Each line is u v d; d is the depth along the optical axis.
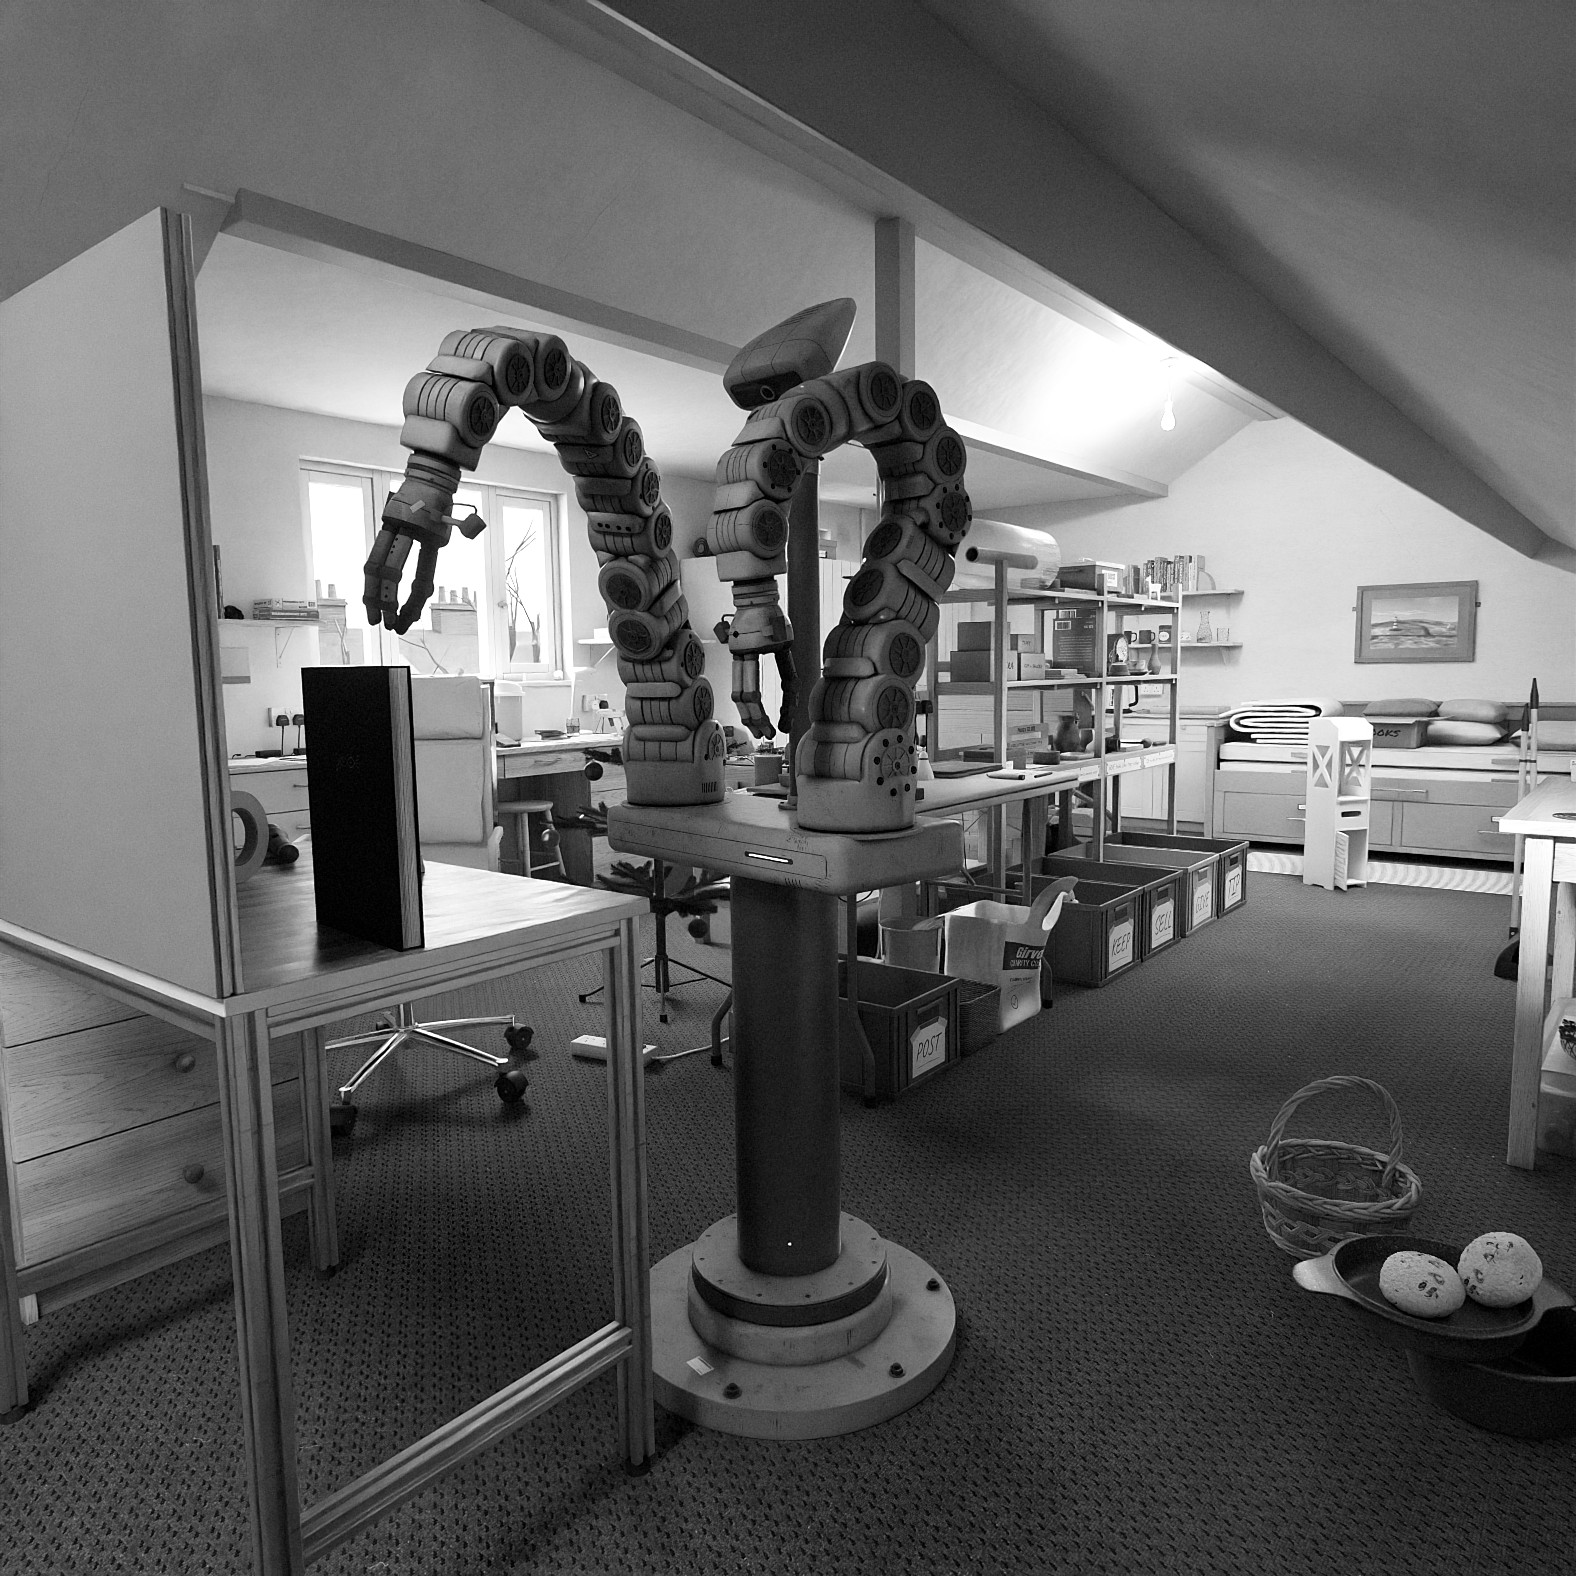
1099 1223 2.207
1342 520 6.848
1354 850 5.421
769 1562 1.385
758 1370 1.687
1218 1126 2.655
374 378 4.326
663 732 1.829
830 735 1.539
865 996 3.265
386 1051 2.882
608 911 1.413
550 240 3.244
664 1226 2.220
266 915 1.397
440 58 2.611
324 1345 1.845
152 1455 1.591
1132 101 1.054
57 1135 1.916
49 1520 1.472
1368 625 6.805
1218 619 7.354
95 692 1.147
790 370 1.631
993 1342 1.826
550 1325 1.891
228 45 2.378
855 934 2.808
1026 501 7.922
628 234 3.357
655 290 3.624
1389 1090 2.860
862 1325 1.735
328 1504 1.195
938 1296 1.876
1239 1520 1.441
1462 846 5.807
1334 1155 2.225
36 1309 1.924
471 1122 2.744
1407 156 0.804
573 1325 1.891
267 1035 1.091
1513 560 6.333
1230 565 7.275
